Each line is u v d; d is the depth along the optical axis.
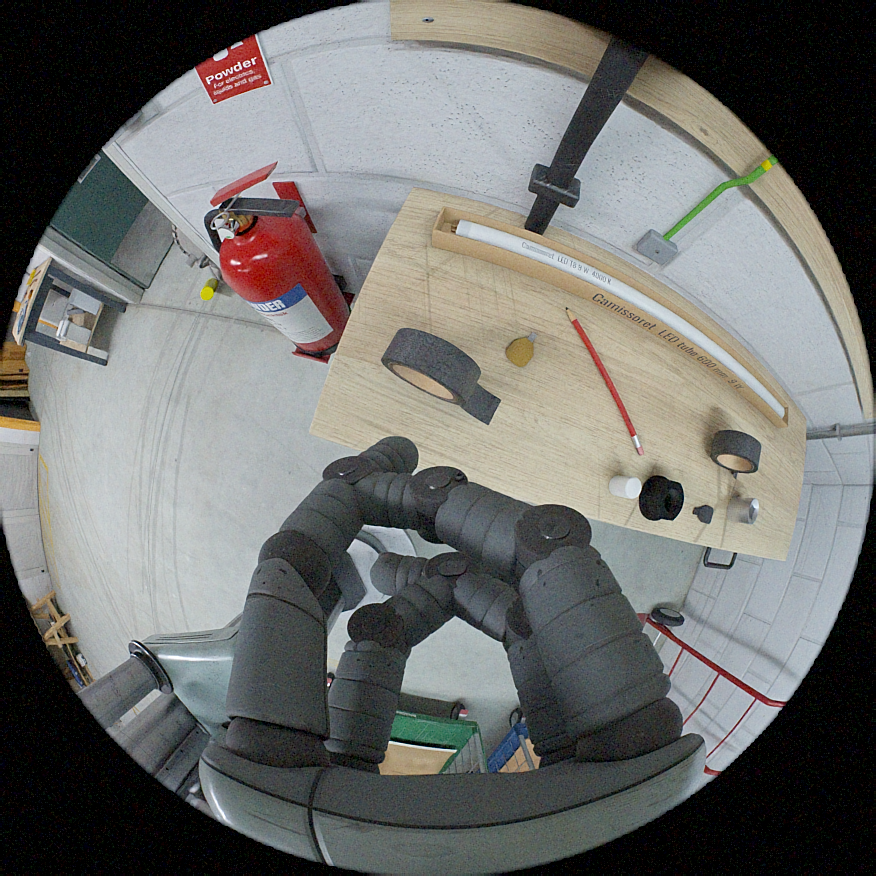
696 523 0.303
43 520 1.051
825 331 0.134
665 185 0.175
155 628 1.099
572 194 0.225
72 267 0.522
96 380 1.158
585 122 0.129
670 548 1.207
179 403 1.175
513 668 0.074
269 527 1.165
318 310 0.508
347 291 0.702
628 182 0.200
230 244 0.316
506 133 0.200
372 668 0.072
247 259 0.322
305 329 0.539
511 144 0.213
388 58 0.114
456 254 0.309
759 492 0.310
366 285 0.305
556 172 0.207
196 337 1.192
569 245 0.315
